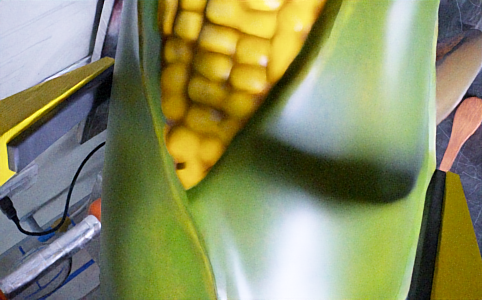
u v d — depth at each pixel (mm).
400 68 84
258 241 83
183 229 82
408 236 103
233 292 85
